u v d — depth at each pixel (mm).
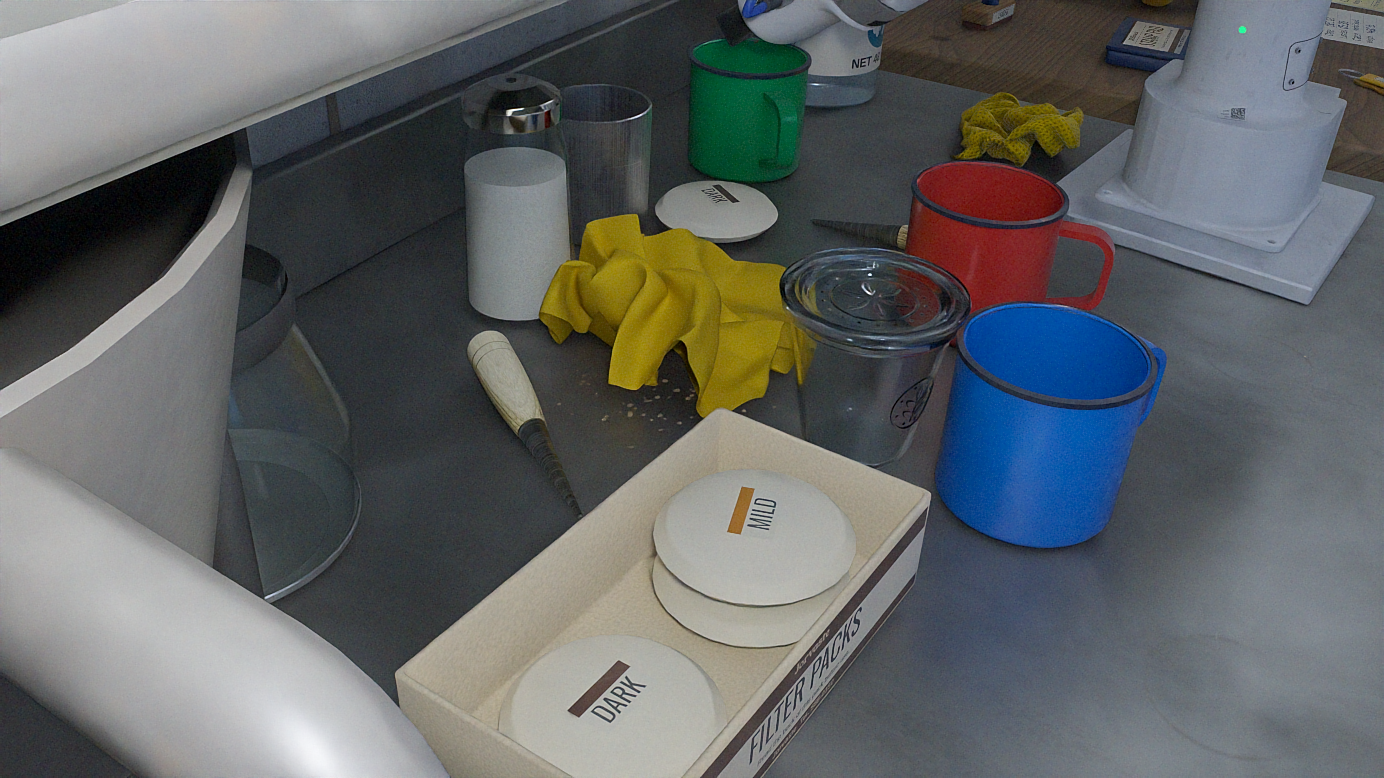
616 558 501
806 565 461
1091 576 528
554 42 870
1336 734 456
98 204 164
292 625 80
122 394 101
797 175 885
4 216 75
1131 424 514
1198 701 468
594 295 637
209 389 122
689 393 638
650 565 519
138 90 77
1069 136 888
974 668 479
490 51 821
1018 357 578
